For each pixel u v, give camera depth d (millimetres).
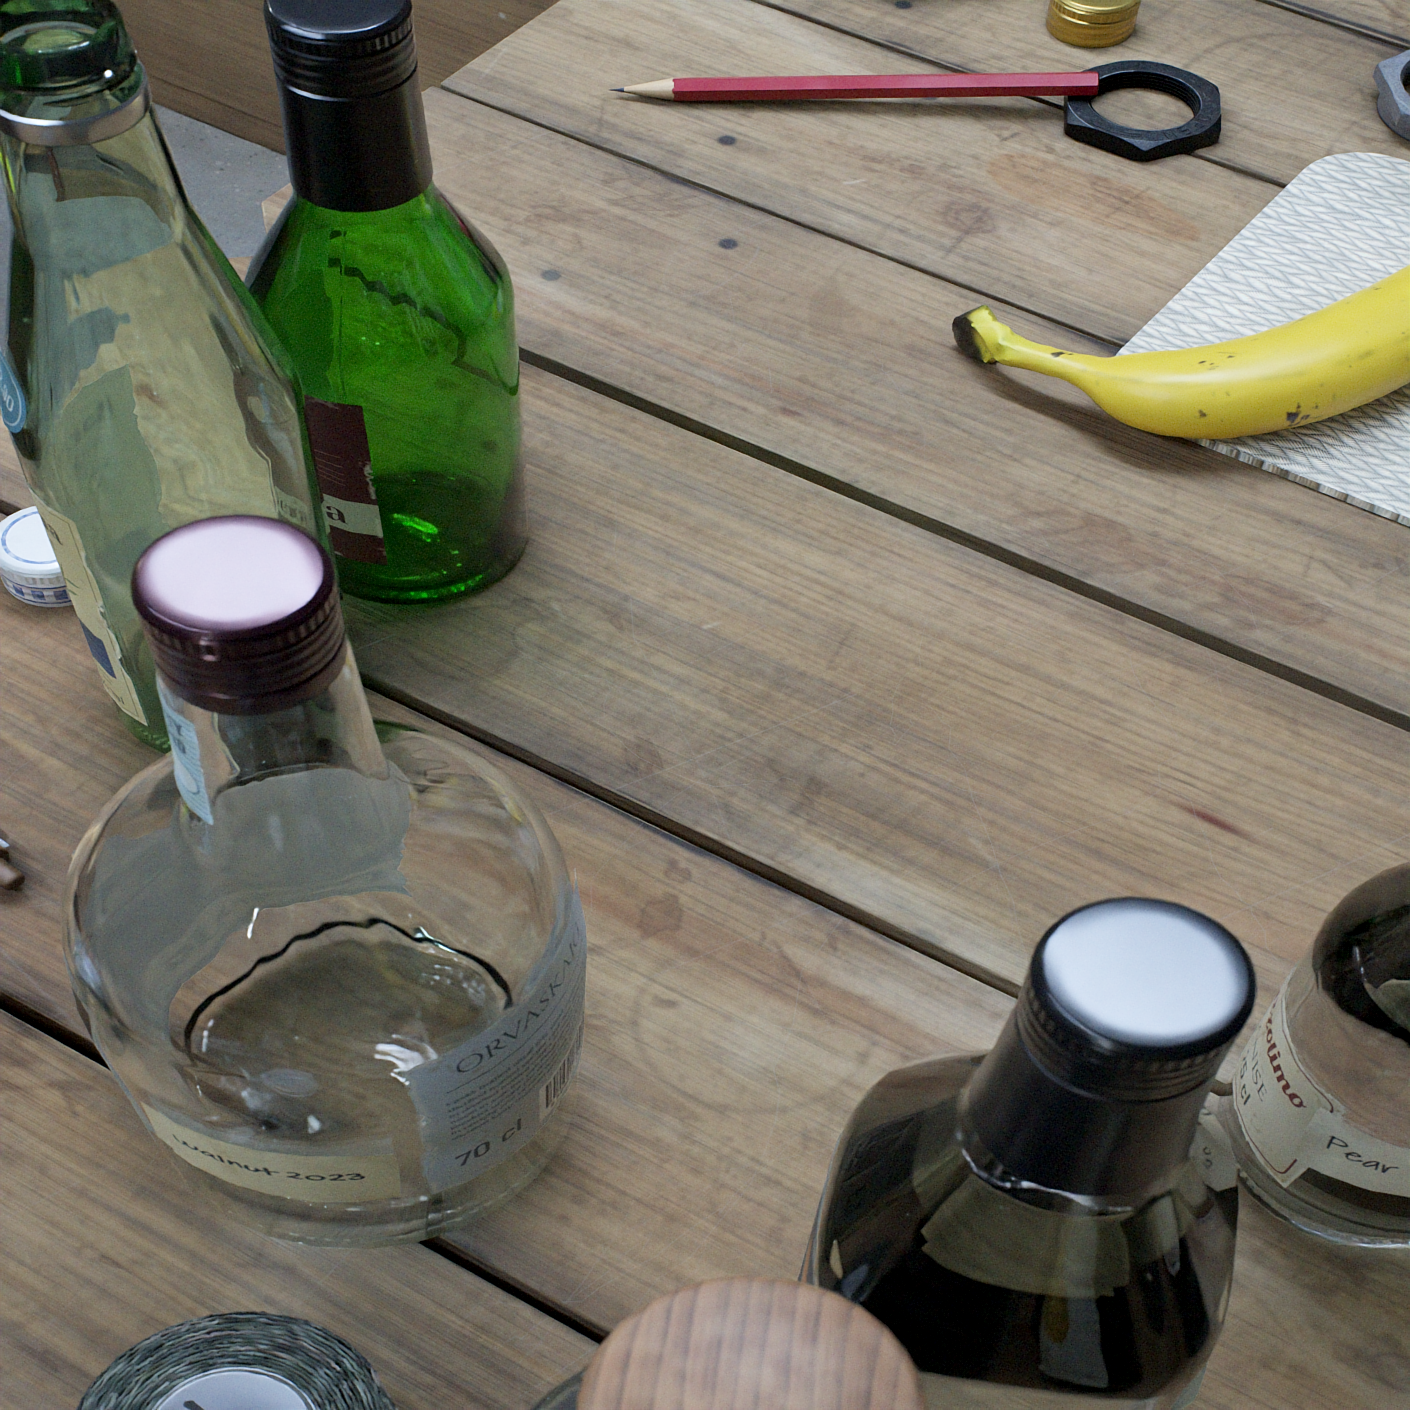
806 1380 275
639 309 699
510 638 616
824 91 755
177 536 350
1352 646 621
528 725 598
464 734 605
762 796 585
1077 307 704
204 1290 499
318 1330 450
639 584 629
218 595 343
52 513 504
